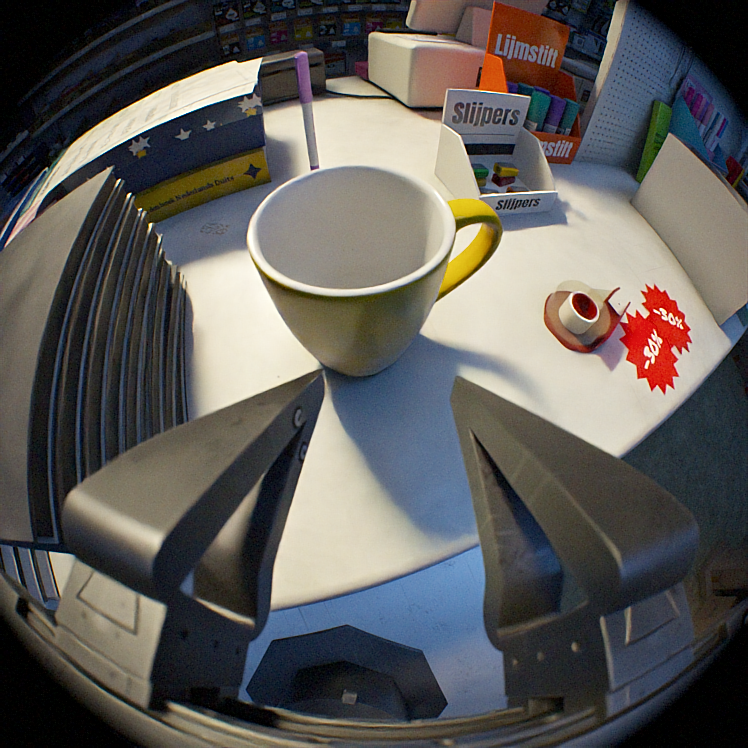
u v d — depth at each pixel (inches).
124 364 5.13
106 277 4.76
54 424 2.92
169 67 33.89
